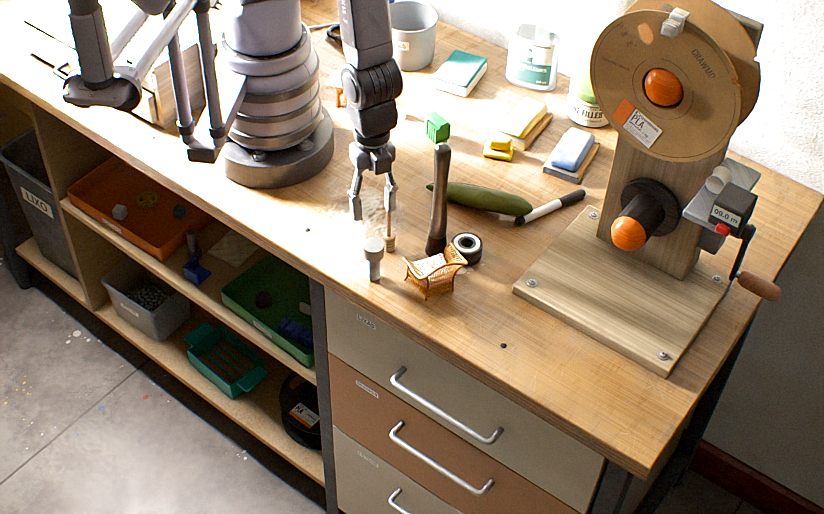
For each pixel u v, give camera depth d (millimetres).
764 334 1844
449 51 1808
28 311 2491
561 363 1284
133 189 2054
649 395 1249
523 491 1447
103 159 2083
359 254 1419
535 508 1454
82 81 891
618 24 1094
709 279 1377
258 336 1778
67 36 1657
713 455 2122
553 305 1334
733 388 1984
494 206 1460
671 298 1349
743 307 1364
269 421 2084
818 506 2008
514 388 1253
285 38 1385
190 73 1604
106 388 2324
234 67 1397
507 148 1571
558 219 1485
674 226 1303
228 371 2178
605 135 1640
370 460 1722
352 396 1622
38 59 1767
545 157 1592
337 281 1381
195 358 2144
